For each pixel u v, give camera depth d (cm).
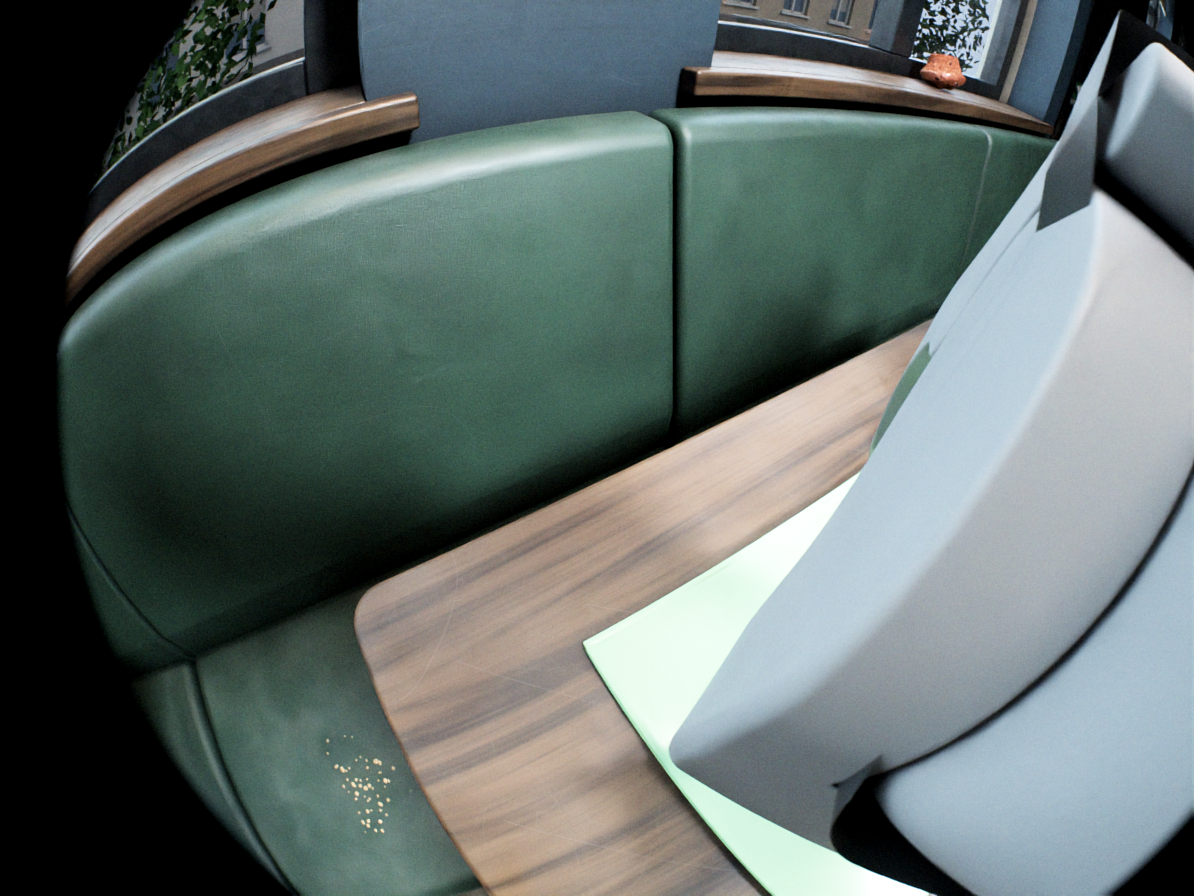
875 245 68.1
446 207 31.9
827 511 23.4
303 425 31.9
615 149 37.8
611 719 16.4
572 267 41.2
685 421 62.9
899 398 9.5
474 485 46.0
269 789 23.9
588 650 17.4
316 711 32.6
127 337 17.9
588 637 18.6
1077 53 94.7
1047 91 101.2
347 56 34.6
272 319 26.8
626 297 46.5
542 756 14.9
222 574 30.3
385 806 28.4
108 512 18.7
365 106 28.2
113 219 16.6
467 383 40.3
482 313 38.1
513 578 19.9
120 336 17.3
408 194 29.6
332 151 30.4
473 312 37.5
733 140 44.3
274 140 24.5
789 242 56.6
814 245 59.7
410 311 34.0
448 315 36.2
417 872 24.3
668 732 15.5
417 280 33.2
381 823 26.9
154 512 23.4
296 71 31.6
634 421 55.9
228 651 32.7
